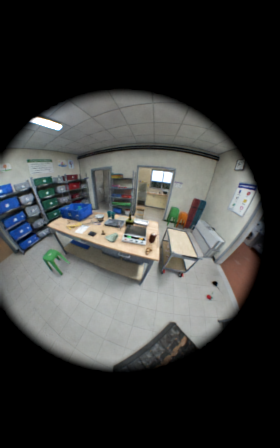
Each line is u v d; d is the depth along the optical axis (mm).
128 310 947
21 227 1491
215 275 1194
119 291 1200
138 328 731
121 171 2862
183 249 1209
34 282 1093
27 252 1689
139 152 2256
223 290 888
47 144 1384
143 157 2318
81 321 769
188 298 975
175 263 1413
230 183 1112
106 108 682
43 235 2183
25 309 663
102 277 1408
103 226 1245
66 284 1212
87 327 715
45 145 1398
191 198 2461
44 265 1462
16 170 1159
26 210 1553
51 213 2346
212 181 1795
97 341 582
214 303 772
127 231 1011
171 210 2808
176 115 660
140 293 1163
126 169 2759
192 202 2415
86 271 1488
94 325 750
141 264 1397
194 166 1857
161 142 1793
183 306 890
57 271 1401
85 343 541
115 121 1040
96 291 1180
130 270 1328
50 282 1179
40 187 2002
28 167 1421
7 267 1151
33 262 1467
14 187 1198
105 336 644
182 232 1636
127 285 1290
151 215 3841
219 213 1559
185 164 1949
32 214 1742
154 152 2101
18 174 1248
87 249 1714
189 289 1100
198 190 2206
